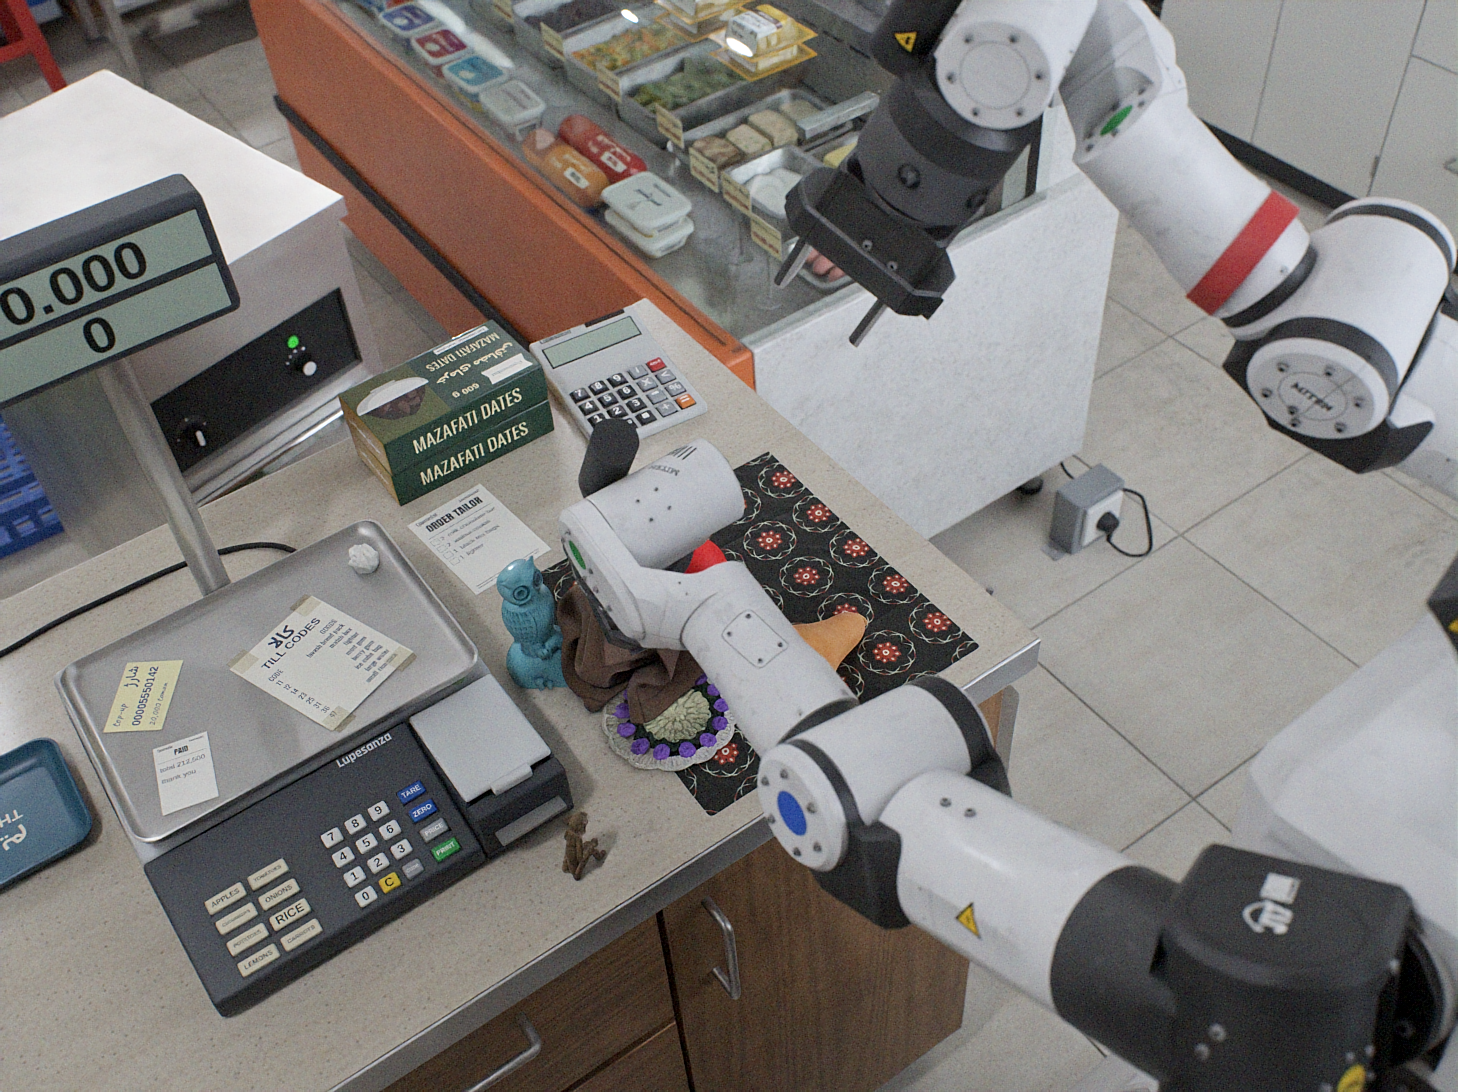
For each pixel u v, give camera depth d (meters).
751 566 1.422
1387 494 2.658
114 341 1.111
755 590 0.966
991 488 2.547
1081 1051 1.989
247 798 1.190
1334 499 2.659
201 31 4.271
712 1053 1.508
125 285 1.090
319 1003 1.139
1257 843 0.769
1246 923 0.655
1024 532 2.659
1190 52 3.308
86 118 2.227
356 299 2.168
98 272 1.072
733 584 0.961
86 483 2.333
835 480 1.497
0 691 1.384
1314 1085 0.631
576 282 2.276
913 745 0.857
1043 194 2.185
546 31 2.456
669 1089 1.498
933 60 0.842
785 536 1.446
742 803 1.236
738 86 2.400
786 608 1.381
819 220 0.939
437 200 2.671
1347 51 2.968
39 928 1.203
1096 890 0.724
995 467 2.514
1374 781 0.722
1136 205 0.832
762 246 2.044
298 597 1.318
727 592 0.956
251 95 3.987
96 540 2.540
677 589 0.959
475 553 1.462
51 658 1.408
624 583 0.964
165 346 1.955
